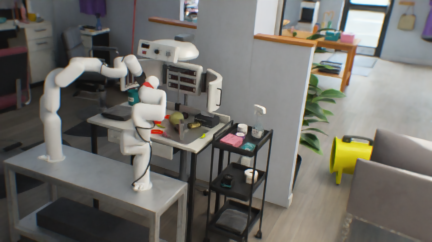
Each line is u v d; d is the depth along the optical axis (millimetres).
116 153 4205
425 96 6680
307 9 9023
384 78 7535
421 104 6304
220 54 3344
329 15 9107
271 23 3486
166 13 5414
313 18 8897
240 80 3336
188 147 2647
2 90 3501
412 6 8413
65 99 5505
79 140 4425
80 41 4953
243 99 3377
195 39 3404
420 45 8553
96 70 2617
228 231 2904
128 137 2268
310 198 3679
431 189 2658
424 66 8517
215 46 3342
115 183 2529
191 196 2777
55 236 2792
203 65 3445
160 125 2941
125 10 5682
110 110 3040
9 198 2808
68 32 4634
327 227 3316
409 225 2793
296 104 3188
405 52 8700
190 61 3489
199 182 3788
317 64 3401
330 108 5890
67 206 2924
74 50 4744
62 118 4929
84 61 2577
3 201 3377
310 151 4554
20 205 3336
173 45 2851
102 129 4694
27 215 3225
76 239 2753
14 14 5654
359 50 9191
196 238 3070
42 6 6043
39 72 5775
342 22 9192
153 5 5463
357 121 5491
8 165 2705
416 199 2719
